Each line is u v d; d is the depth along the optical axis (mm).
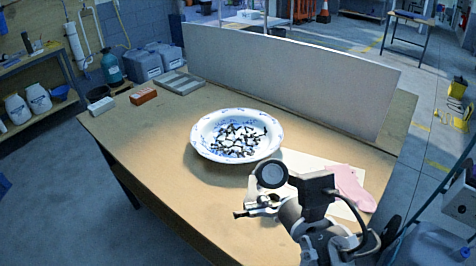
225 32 1002
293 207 331
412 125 2177
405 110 990
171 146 841
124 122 969
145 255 1273
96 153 1985
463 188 658
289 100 986
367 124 805
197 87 1162
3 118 2122
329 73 801
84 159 1925
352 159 762
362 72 719
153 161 784
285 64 902
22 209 1470
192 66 1282
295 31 4852
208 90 1155
